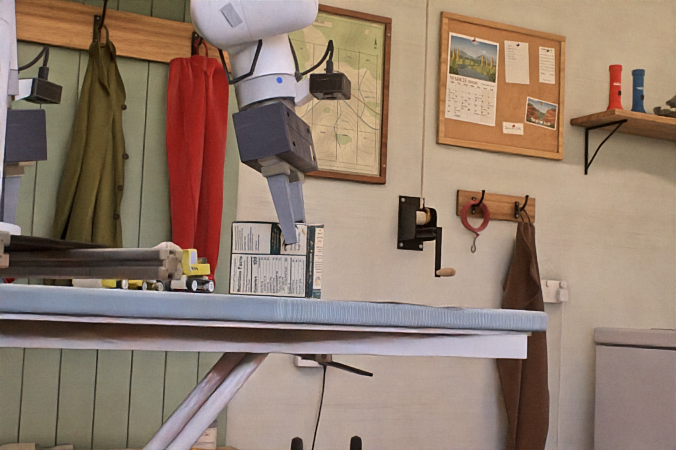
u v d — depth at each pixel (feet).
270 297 3.573
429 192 11.121
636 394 10.944
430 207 11.116
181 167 9.411
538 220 11.792
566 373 11.852
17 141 3.611
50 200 9.166
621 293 12.312
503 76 11.629
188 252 3.813
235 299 3.495
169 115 9.398
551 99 11.934
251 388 10.027
